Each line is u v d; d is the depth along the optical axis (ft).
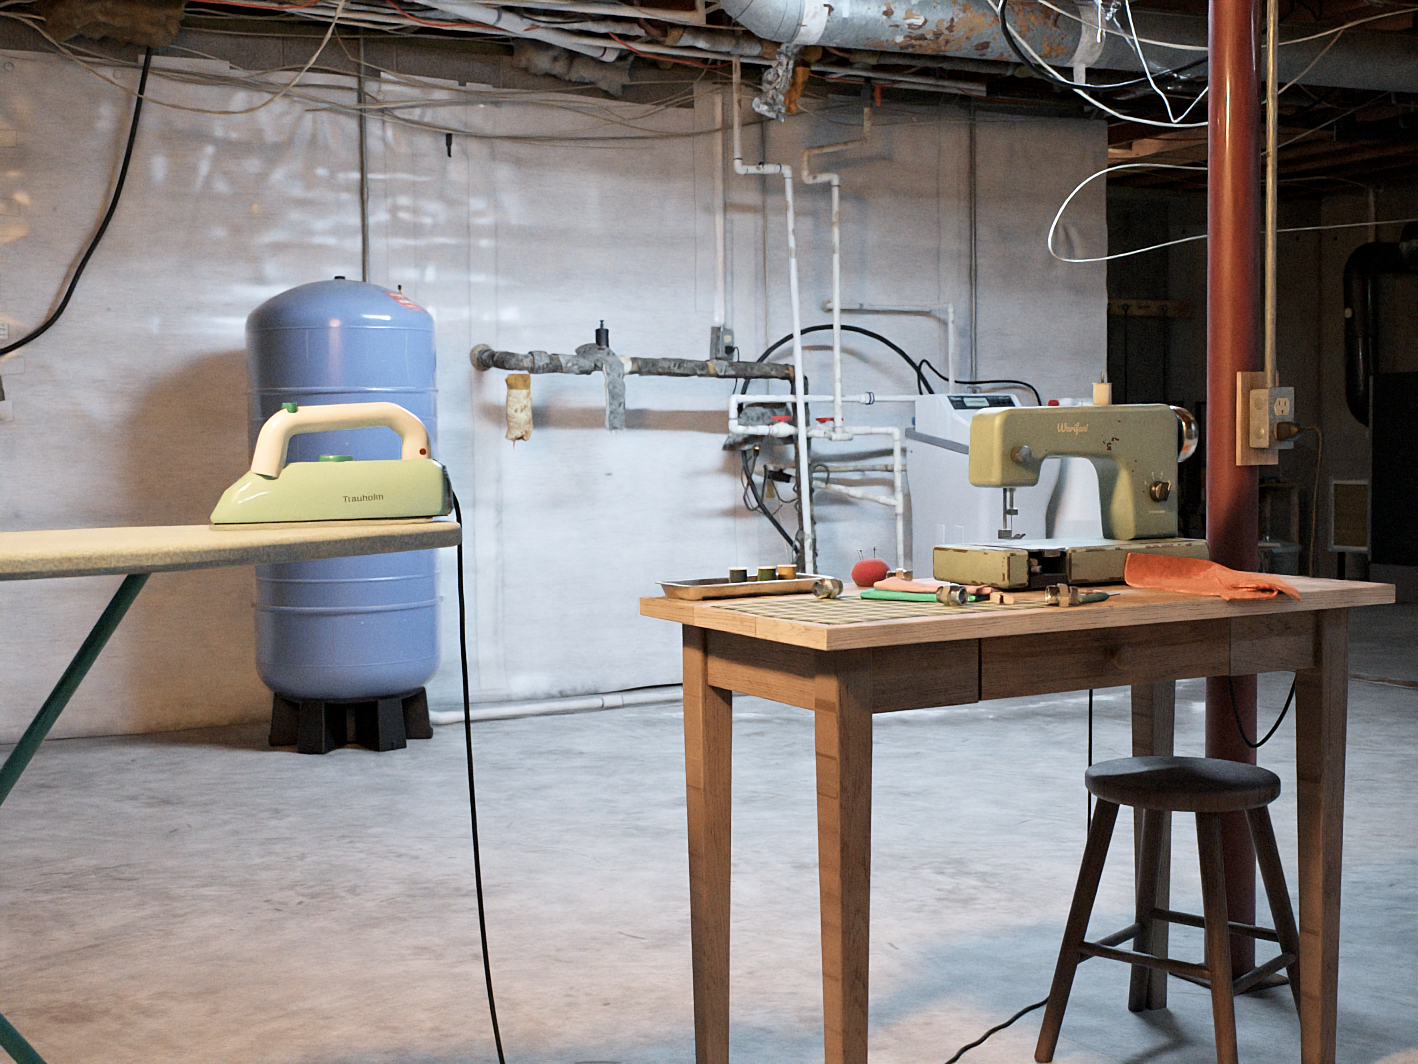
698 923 8.293
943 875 12.603
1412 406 30.983
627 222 21.681
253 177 19.480
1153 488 8.862
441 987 10.204
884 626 7.034
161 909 11.974
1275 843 8.865
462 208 20.648
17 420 18.447
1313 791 8.534
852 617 7.240
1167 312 34.608
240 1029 9.527
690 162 22.091
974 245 24.153
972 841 13.626
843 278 23.240
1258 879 12.375
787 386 22.876
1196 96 25.466
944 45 17.669
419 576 17.897
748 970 10.447
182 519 19.302
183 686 19.378
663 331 22.010
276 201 19.594
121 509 18.968
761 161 22.581
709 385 22.354
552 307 21.291
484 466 20.943
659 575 22.147
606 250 21.546
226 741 18.557
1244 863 9.998
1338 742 8.520
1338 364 36.284
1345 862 12.820
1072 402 22.336
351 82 19.964
